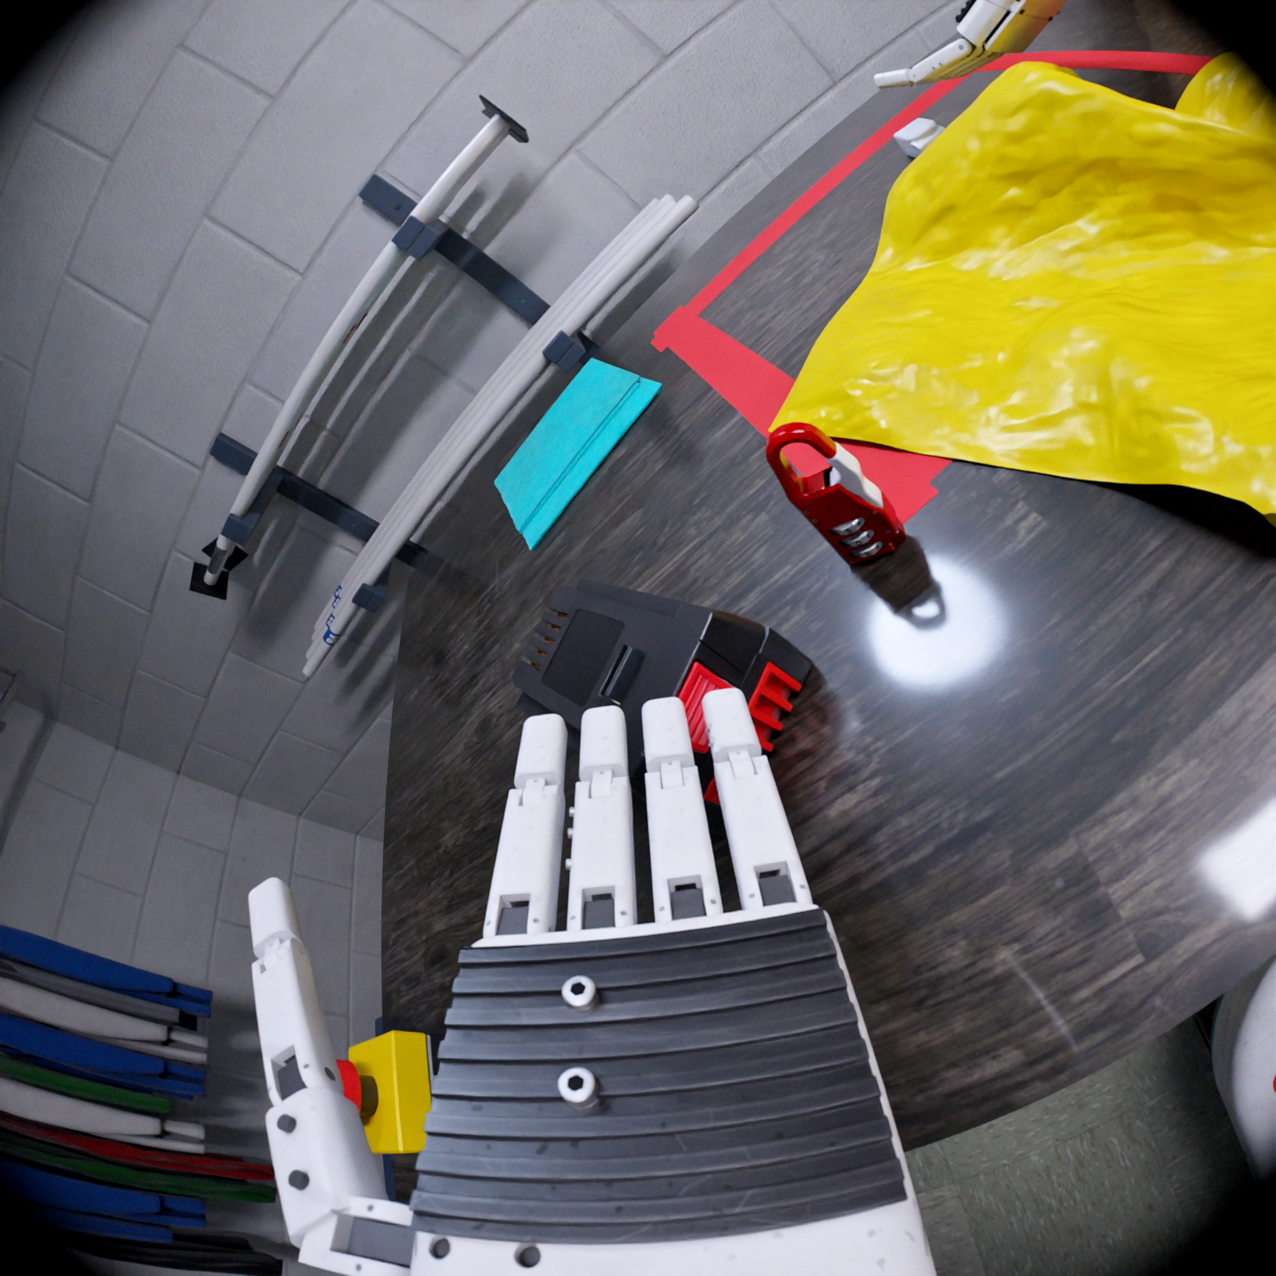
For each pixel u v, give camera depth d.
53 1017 0.512
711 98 0.630
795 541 0.276
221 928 1.168
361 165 0.605
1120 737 0.138
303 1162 0.069
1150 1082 0.443
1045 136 0.175
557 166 0.675
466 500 1.022
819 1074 0.072
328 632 0.929
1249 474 0.109
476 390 0.888
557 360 0.699
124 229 0.538
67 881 0.913
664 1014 0.086
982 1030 0.130
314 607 1.097
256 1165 0.601
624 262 0.641
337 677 1.236
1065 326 0.182
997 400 0.212
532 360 0.708
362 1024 1.273
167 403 0.746
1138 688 0.139
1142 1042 0.095
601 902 0.124
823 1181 0.055
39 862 0.877
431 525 1.039
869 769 0.200
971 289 0.241
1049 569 0.176
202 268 0.628
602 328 0.862
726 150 0.691
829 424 0.281
